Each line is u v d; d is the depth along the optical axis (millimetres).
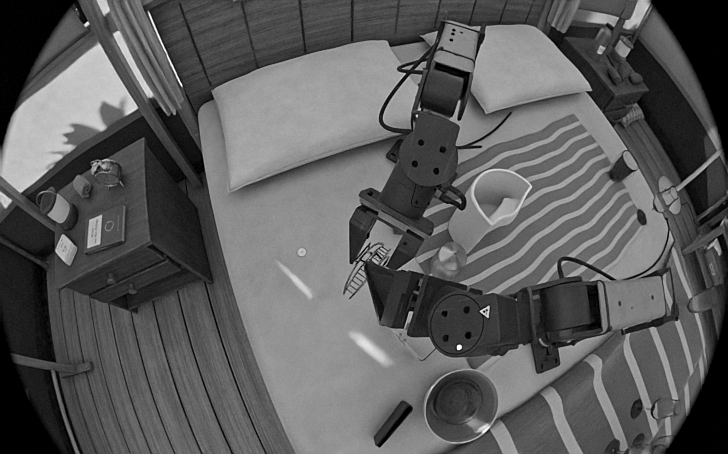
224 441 1108
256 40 890
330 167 904
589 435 641
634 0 1050
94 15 516
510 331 281
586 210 884
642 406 653
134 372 1178
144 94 915
